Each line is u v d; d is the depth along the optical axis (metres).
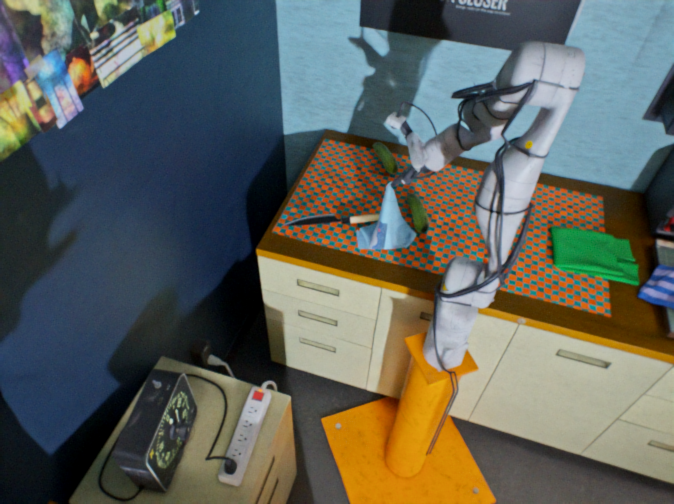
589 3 1.332
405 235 1.458
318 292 1.508
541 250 1.467
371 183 1.653
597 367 1.358
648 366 1.293
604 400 1.453
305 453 1.786
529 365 1.444
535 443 1.835
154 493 1.123
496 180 0.859
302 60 1.704
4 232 0.807
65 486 1.139
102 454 1.178
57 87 0.833
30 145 0.814
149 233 1.210
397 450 1.603
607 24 1.353
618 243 1.490
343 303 1.509
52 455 1.066
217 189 1.508
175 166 1.249
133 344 1.265
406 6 1.475
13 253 0.834
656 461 1.595
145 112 1.080
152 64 1.064
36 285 0.901
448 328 1.092
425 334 1.280
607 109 1.511
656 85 1.424
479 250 1.460
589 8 1.340
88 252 1.013
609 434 1.569
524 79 0.747
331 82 1.730
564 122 1.579
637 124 1.516
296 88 1.790
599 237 1.492
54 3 0.789
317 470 1.748
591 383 1.415
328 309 1.556
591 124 1.558
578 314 1.315
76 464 1.158
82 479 1.197
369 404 1.905
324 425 1.844
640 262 1.447
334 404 1.914
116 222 1.077
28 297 0.890
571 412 1.548
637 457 1.613
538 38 1.427
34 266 0.885
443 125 1.715
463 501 1.681
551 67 0.738
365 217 1.514
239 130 1.555
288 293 1.561
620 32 1.357
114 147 1.011
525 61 0.739
